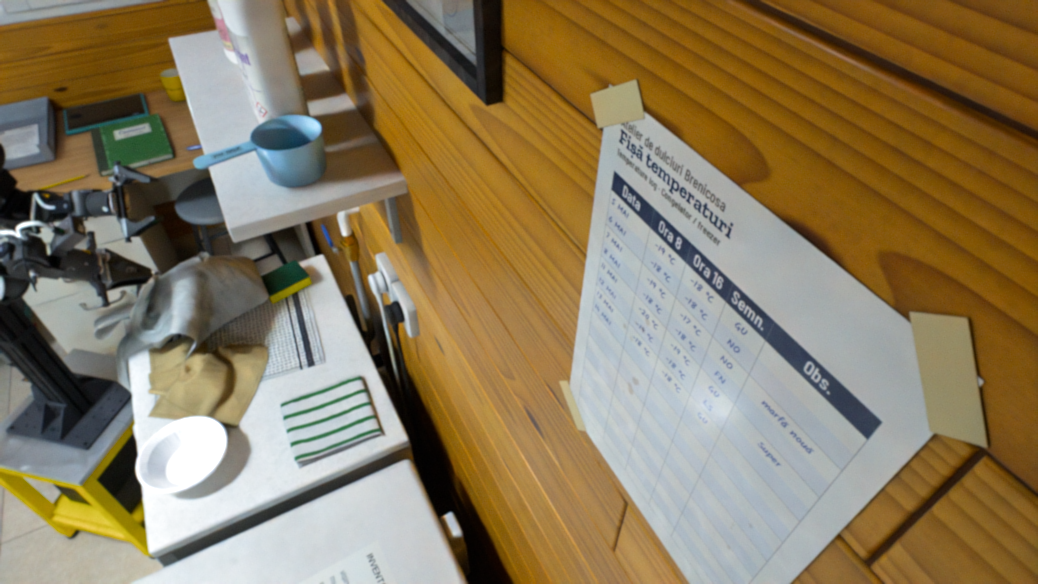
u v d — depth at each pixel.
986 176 0.172
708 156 0.271
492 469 0.910
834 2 0.195
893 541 0.253
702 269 0.300
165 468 1.116
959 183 0.179
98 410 1.631
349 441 1.150
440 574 0.993
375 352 1.896
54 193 1.394
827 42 0.204
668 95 0.281
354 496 1.084
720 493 0.354
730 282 0.284
